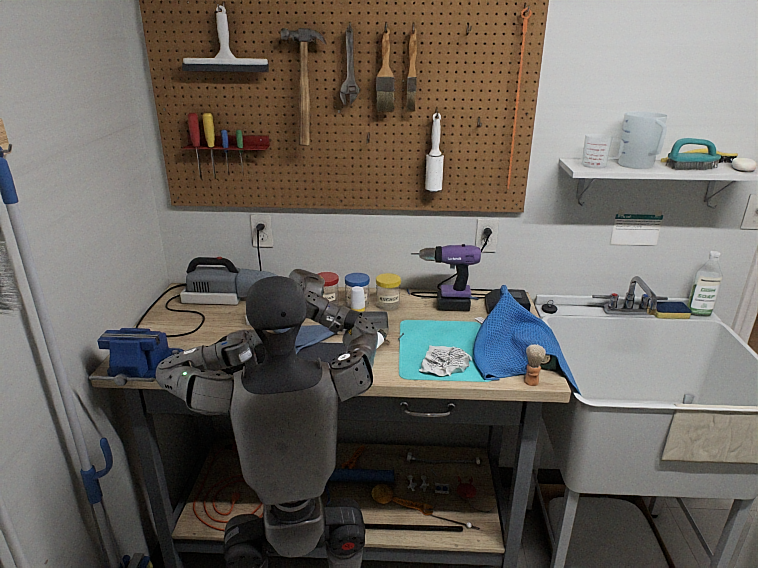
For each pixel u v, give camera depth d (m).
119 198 1.636
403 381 1.465
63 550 1.403
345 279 1.795
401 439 2.256
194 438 2.287
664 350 1.892
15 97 1.191
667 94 1.654
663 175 1.587
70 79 1.384
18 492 1.231
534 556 2.033
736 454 1.495
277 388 1.055
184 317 1.767
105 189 1.559
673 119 1.683
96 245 1.520
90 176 1.483
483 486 2.007
